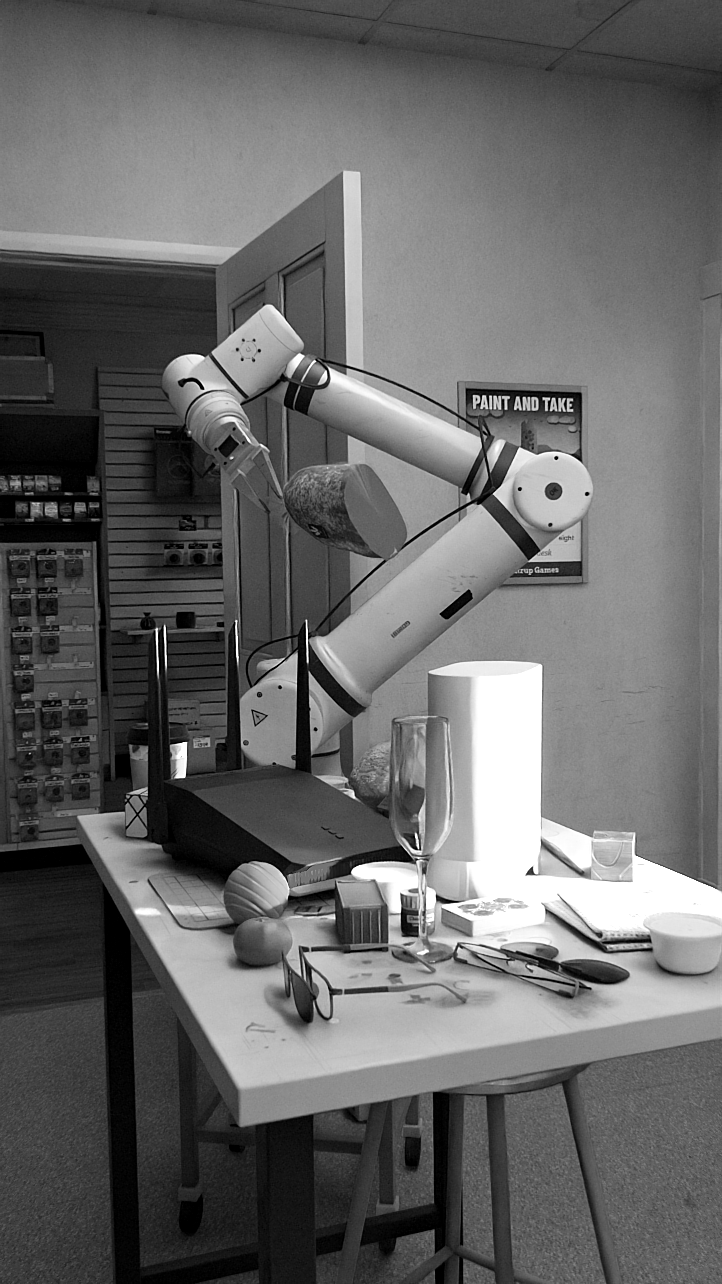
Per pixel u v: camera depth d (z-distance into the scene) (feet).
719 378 12.582
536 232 12.116
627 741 12.850
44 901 14.615
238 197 11.042
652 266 12.607
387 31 11.111
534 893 4.202
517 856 4.116
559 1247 7.150
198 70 10.847
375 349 11.594
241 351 6.695
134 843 5.040
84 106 10.522
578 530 12.457
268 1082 2.726
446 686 4.037
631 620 12.777
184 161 10.852
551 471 6.511
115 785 22.097
